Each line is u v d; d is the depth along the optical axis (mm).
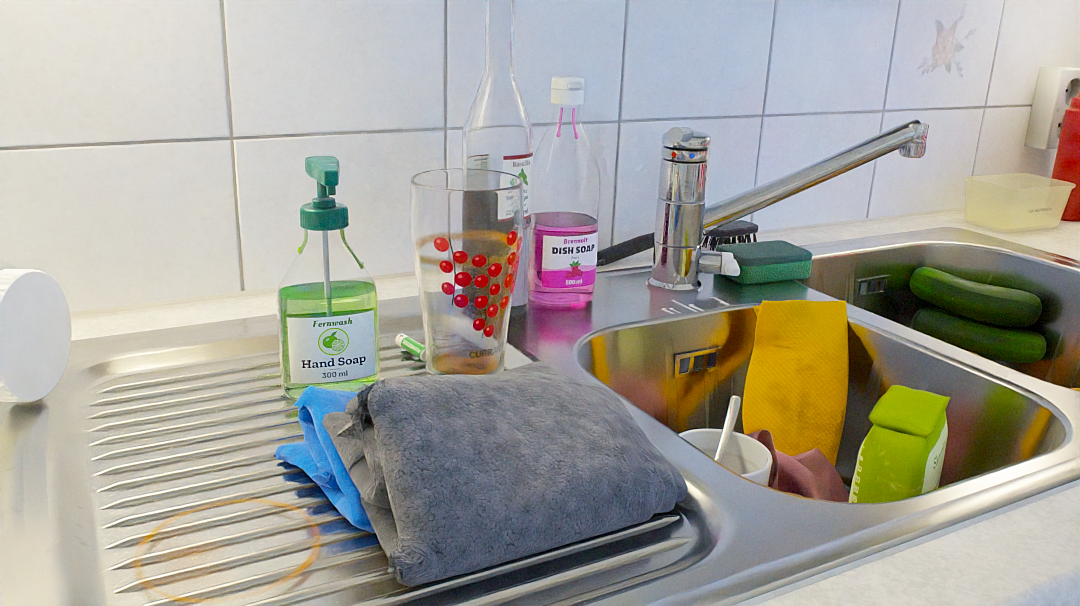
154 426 622
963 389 750
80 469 563
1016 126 1327
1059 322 1055
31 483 525
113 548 488
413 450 472
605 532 505
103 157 764
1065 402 683
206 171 807
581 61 952
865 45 1136
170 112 778
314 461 552
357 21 830
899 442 660
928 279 1104
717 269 907
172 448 594
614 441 529
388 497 481
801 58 1093
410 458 469
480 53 896
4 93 715
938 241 1137
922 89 1208
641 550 499
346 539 504
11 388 587
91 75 741
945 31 1196
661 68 1002
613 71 974
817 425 823
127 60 750
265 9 789
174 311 814
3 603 422
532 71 929
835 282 1076
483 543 464
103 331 763
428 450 475
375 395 480
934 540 506
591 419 538
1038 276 1074
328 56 827
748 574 464
